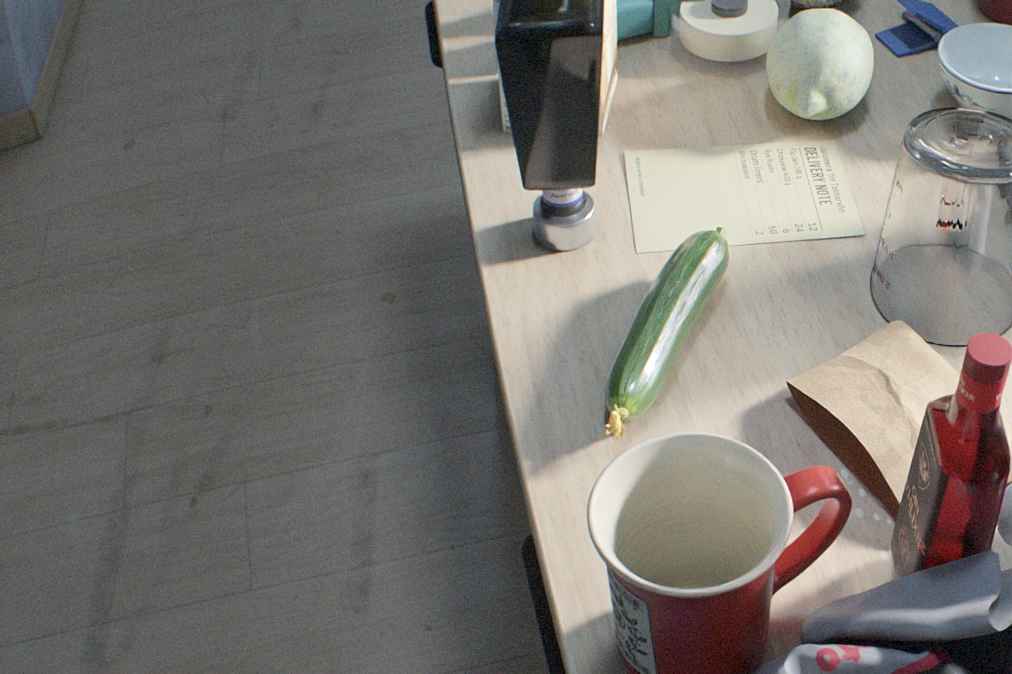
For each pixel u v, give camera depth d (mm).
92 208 2005
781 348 787
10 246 1925
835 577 691
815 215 865
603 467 714
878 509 722
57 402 1738
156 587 1581
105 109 2179
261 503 1691
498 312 775
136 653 1516
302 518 1687
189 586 1592
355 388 1838
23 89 2014
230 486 1699
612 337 774
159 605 1565
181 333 1857
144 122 2163
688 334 761
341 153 2159
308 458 1749
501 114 895
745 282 818
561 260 809
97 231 1971
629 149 886
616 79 930
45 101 2130
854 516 717
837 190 884
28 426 1702
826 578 690
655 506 614
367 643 1588
